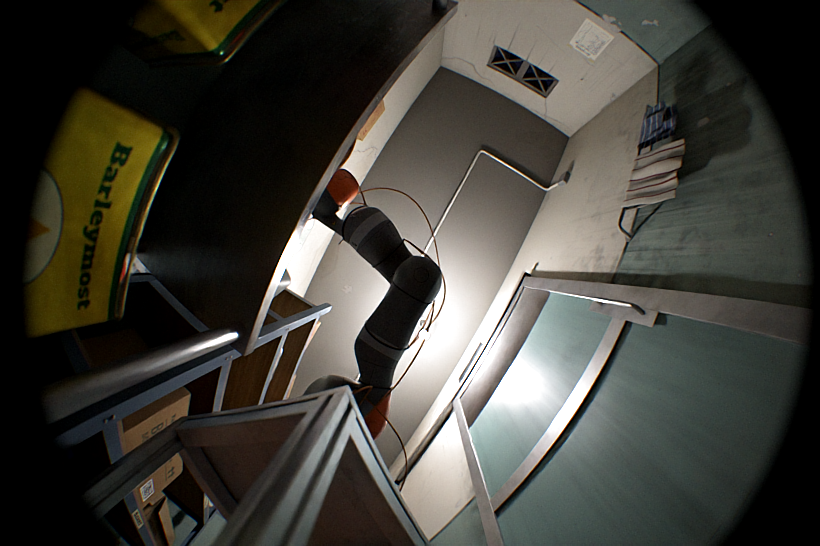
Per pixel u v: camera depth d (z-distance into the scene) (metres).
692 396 0.340
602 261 0.982
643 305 0.615
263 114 0.451
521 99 1.982
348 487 0.327
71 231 0.084
